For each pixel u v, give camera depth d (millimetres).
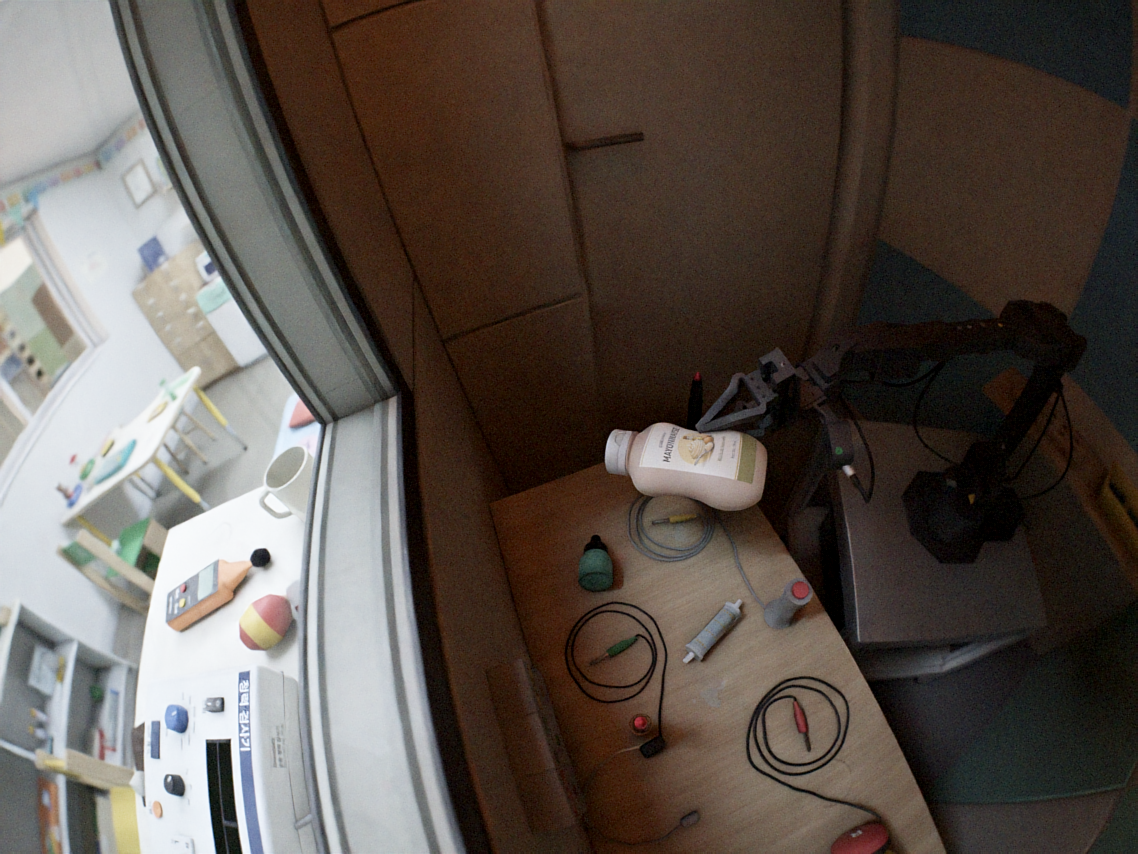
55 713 497
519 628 559
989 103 351
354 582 262
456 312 784
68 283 1148
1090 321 352
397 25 367
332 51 355
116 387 1606
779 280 1052
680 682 470
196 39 104
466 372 895
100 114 753
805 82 615
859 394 1288
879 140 694
